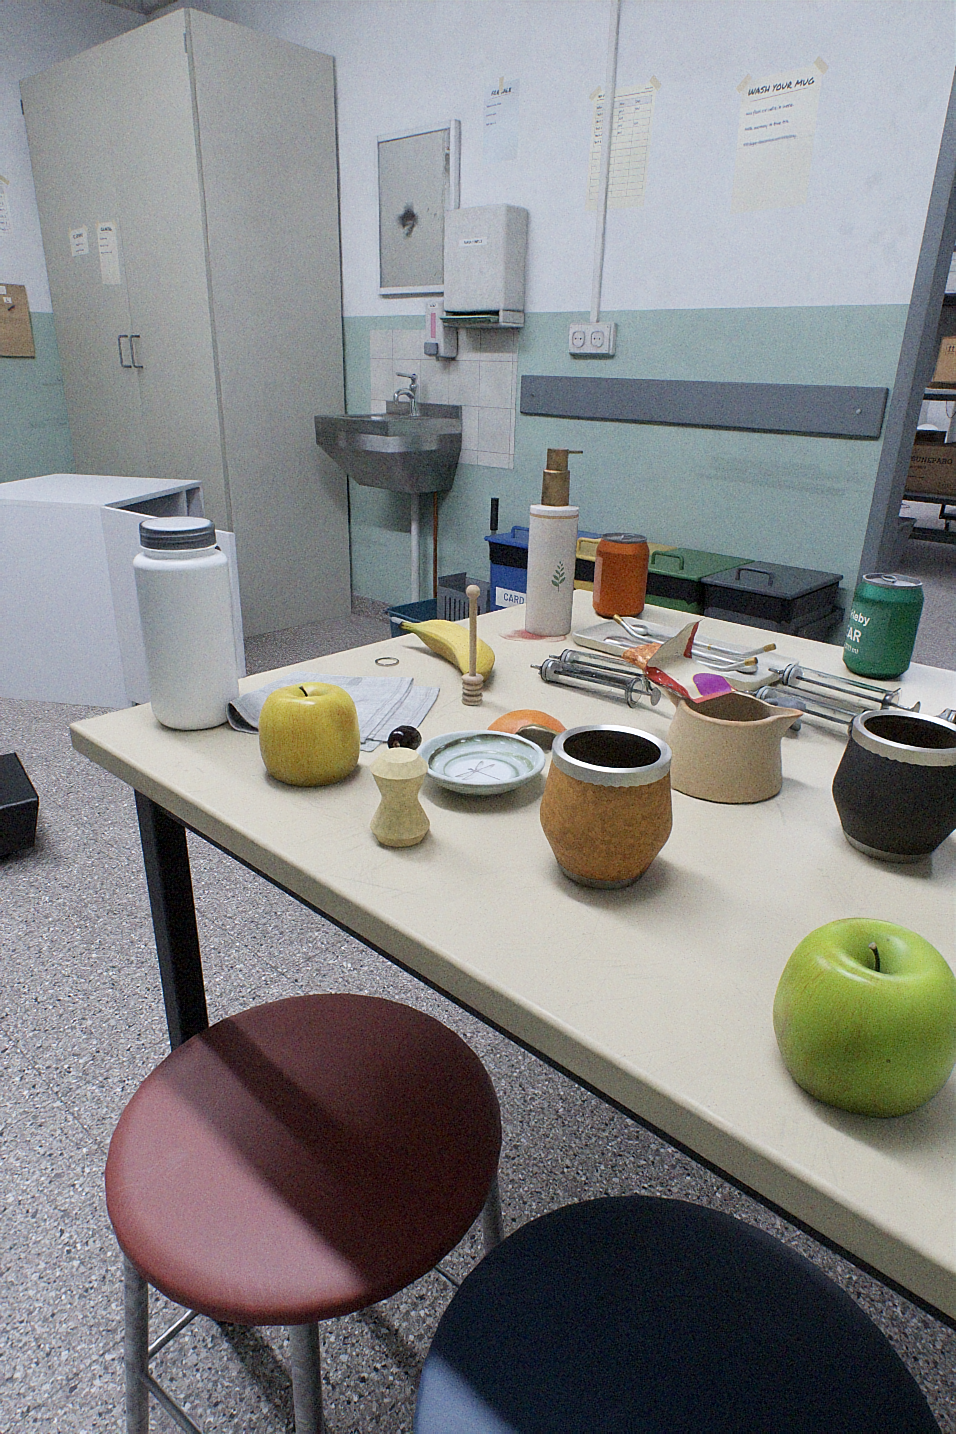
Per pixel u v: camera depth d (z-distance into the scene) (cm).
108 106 308.3
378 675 86.9
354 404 351.1
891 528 232.6
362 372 343.1
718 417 248.2
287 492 344.0
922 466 497.3
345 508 367.5
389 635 356.3
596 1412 51.5
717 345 244.8
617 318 263.2
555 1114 129.4
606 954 46.3
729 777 62.4
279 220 310.3
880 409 219.2
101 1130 124.5
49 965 157.9
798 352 230.7
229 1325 99.8
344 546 372.7
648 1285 58.6
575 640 97.9
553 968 45.1
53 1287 103.3
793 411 233.7
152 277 318.3
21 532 257.2
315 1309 57.2
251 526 336.1
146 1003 149.3
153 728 72.9
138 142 302.1
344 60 307.4
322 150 315.1
